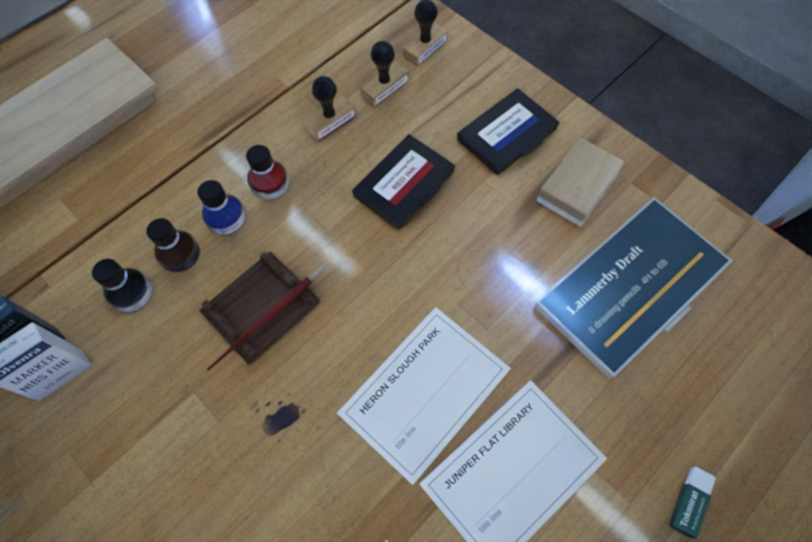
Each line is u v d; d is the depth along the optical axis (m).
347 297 0.645
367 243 0.672
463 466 0.570
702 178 1.835
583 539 0.542
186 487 0.567
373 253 0.667
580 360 0.611
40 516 0.559
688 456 0.570
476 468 0.569
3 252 0.676
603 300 0.621
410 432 0.584
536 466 0.568
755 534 0.541
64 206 0.700
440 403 0.595
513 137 0.710
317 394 0.602
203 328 0.634
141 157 0.727
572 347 0.617
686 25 2.007
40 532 0.553
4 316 0.547
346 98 0.759
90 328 0.636
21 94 0.728
